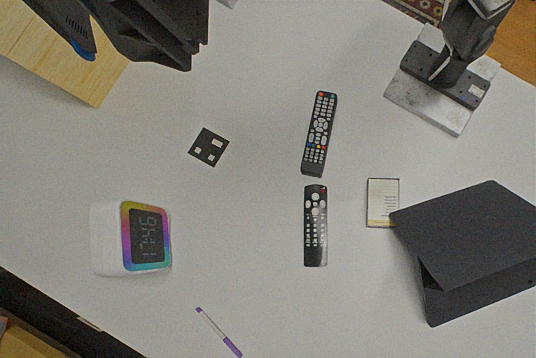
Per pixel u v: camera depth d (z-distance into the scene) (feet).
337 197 1.416
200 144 1.428
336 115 1.452
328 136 1.371
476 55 1.100
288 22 1.492
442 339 1.364
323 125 1.375
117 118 1.434
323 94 1.389
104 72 1.377
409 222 1.259
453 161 1.440
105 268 1.037
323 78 1.468
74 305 1.352
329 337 1.357
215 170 1.418
